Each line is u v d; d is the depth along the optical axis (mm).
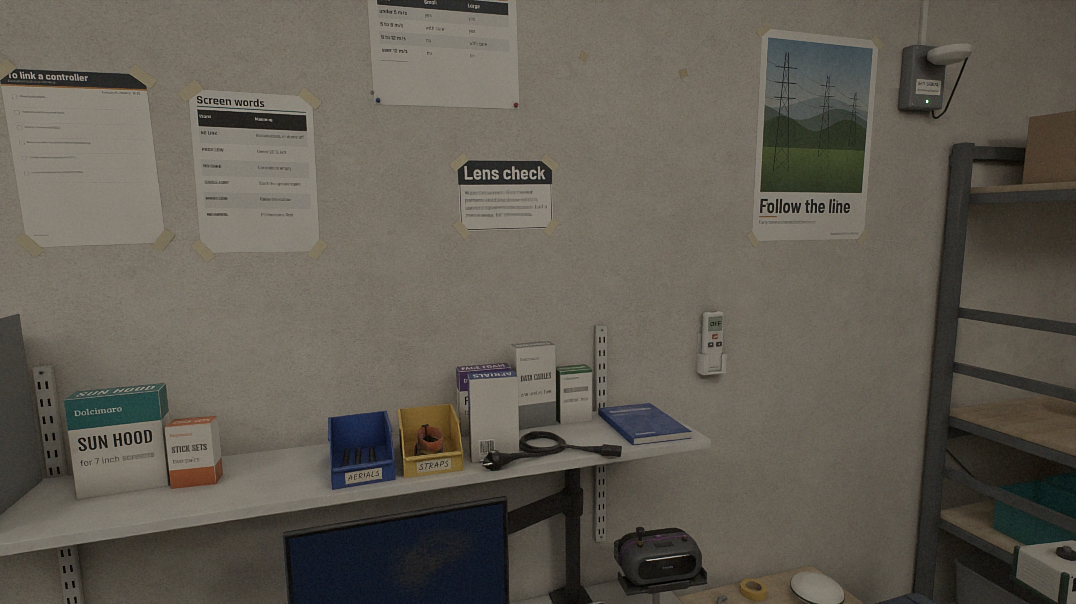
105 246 1031
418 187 1181
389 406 1222
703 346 1420
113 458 953
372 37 1117
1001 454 1833
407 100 1152
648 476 1443
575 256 1306
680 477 1472
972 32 1570
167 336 1079
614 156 1302
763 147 1417
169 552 1129
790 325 1515
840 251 1533
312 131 1107
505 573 1037
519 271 1270
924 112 1556
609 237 1325
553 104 1244
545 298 1297
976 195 1567
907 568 1771
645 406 1321
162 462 979
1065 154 1457
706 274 1417
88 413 933
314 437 1184
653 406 1320
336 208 1139
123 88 1007
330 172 1127
